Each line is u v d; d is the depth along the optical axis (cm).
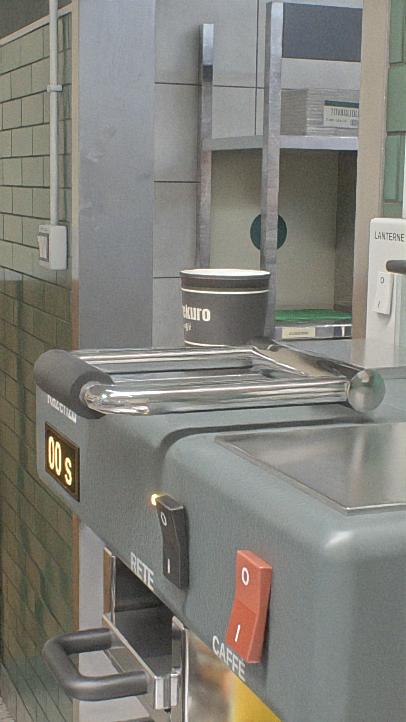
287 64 309.2
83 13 209.7
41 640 260.0
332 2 311.3
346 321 282.3
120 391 52.6
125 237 218.9
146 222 220.0
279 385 55.0
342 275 317.1
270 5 257.3
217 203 305.8
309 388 55.4
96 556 226.3
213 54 301.2
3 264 280.5
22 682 280.7
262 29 305.2
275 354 63.9
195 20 298.0
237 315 72.7
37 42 240.2
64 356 58.3
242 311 72.7
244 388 54.2
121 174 216.8
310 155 313.6
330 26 263.2
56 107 224.2
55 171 225.9
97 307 218.9
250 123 307.8
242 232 309.6
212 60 296.9
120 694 57.1
